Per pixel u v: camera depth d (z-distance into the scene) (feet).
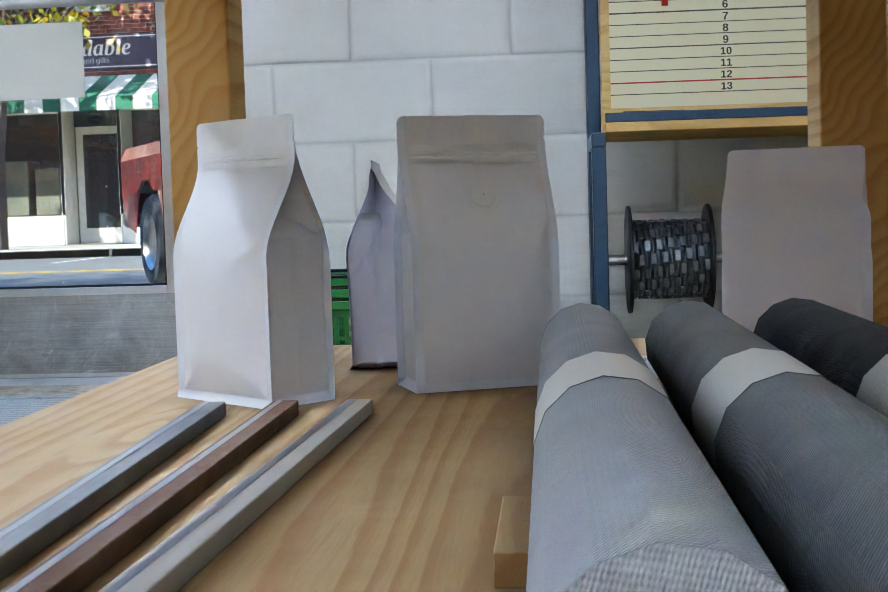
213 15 4.575
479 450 2.638
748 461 1.679
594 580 0.994
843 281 3.963
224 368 3.379
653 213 10.700
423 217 3.480
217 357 3.391
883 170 4.408
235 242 3.344
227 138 3.493
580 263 10.772
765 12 9.291
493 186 3.561
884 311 4.440
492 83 10.734
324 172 10.909
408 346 3.606
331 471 2.470
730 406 1.946
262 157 3.387
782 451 1.546
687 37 9.351
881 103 4.394
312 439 2.618
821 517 1.265
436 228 3.480
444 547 1.887
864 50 4.387
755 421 1.759
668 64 9.376
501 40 10.702
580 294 10.799
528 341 3.540
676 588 0.989
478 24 10.710
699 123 8.840
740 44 9.322
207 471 2.342
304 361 3.370
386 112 10.829
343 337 9.764
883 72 4.386
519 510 1.891
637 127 8.879
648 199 10.687
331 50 10.832
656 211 10.698
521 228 3.539
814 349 2.688
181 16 4.585
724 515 1.155
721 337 2.536
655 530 1.029
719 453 1.917
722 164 10.616
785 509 1.411
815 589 1.208
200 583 1.738
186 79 4.599
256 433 2.730
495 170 3.585
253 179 3.403
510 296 3.520
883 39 4.379
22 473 2.540
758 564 1.012
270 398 3.284
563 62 10.671
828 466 1.369
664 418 1.652
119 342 11.432
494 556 1.667
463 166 3.568
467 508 2.129
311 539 1.957
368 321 4.026
